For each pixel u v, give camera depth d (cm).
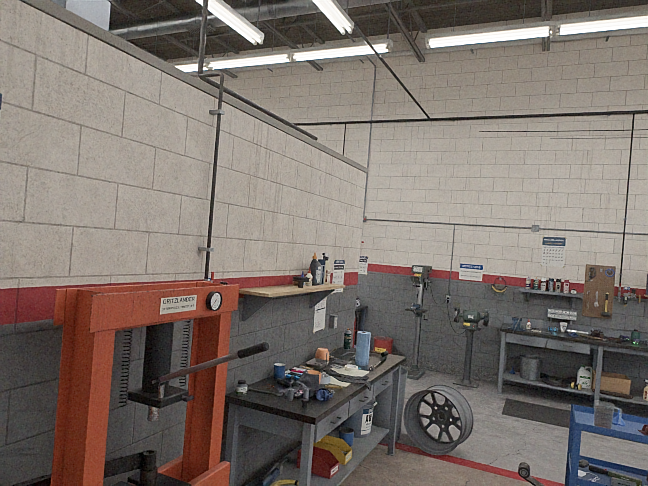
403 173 784.8
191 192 255.3
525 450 468.4
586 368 667.2
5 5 163.8
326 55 553.6
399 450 444.8
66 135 187.8
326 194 408.6
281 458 369.7
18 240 173.7
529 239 702.8
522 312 703.6
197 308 197.8
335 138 837.5
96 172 201.3
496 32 469.6
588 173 673.8
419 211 771.8
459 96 751.3
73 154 191.1
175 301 185.6
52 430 191.6
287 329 363.3
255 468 335.7
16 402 177.5
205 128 261.7
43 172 180.4
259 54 582.6
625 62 659.5
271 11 598.7
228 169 282.9
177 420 258.5
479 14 713.9
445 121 759.1
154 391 186.3
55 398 191.8
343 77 834.9
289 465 349.3
